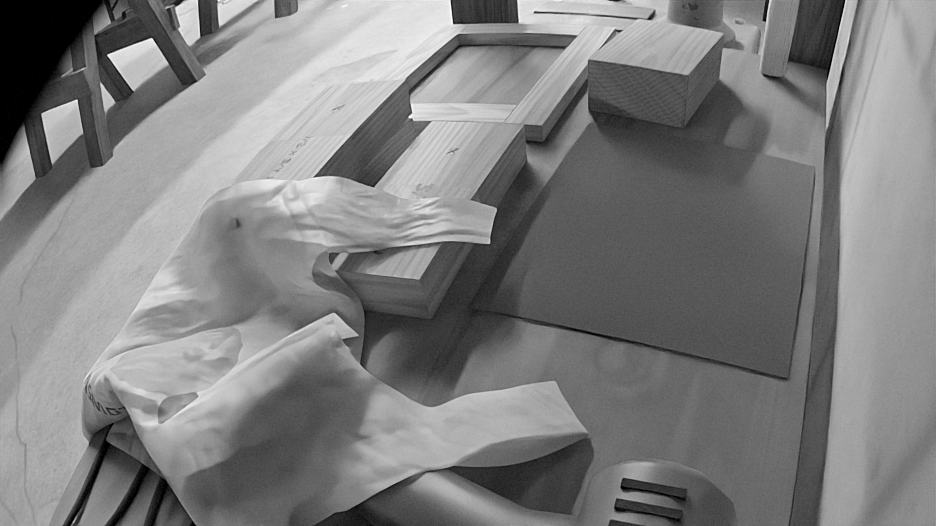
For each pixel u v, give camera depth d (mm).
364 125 419
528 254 436
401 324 401
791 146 538
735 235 457
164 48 1028
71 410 608
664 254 441
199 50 1351
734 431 367
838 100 660
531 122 508
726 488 347
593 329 400
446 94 579
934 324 218
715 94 588
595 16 1009
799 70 643
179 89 1169
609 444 359
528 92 578
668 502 261
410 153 450
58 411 606
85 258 783
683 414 371
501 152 449
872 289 339
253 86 1098
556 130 534
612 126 537
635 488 265
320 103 441
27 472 552
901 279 277
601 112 554
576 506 338
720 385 384
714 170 503
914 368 235
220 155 925
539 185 485
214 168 900
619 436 362
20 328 695
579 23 985
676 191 483
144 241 793
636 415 369
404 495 291
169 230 804
